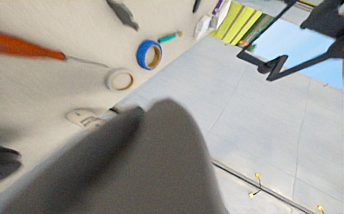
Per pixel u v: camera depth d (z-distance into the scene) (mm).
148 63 306
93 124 198
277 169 385
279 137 443
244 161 382
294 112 517
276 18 228
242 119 458
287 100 547
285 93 567
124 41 190
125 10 127
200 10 327
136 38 207
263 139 430
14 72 111
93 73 187
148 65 307
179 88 489
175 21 267
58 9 105
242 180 326
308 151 433
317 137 473
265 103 515
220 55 643
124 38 186
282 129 463
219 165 356
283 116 498
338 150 454
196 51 627
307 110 535
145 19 193
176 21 270
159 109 51
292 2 198
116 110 395
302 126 489
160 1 191
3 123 135
